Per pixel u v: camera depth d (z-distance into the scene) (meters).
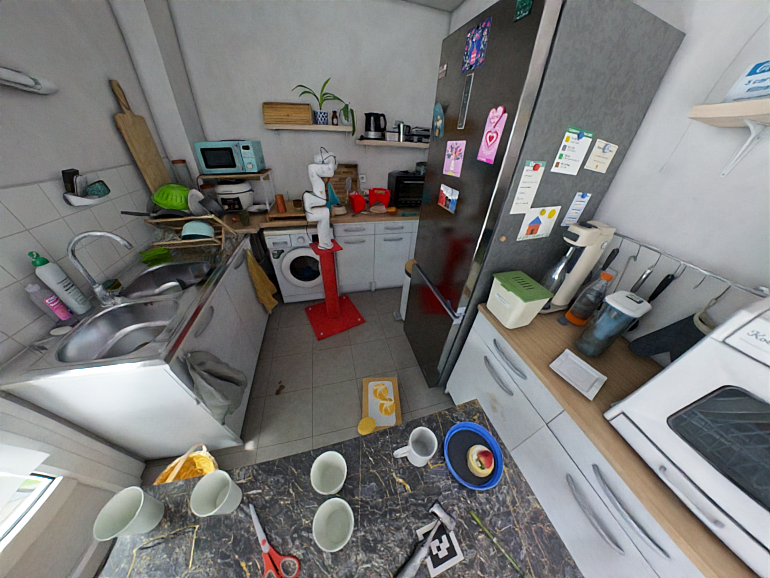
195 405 0.866
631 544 0.451
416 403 1.453
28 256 0.647
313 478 0.486
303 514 0.487
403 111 2.038
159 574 0.373
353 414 1.372
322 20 1.511
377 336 1.941
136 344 0.878
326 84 1.766
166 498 0.476
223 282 1.195
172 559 0.392
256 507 0.488
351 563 0.420
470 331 1.128
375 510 0.503
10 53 0.658
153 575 0.371
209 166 1.593
